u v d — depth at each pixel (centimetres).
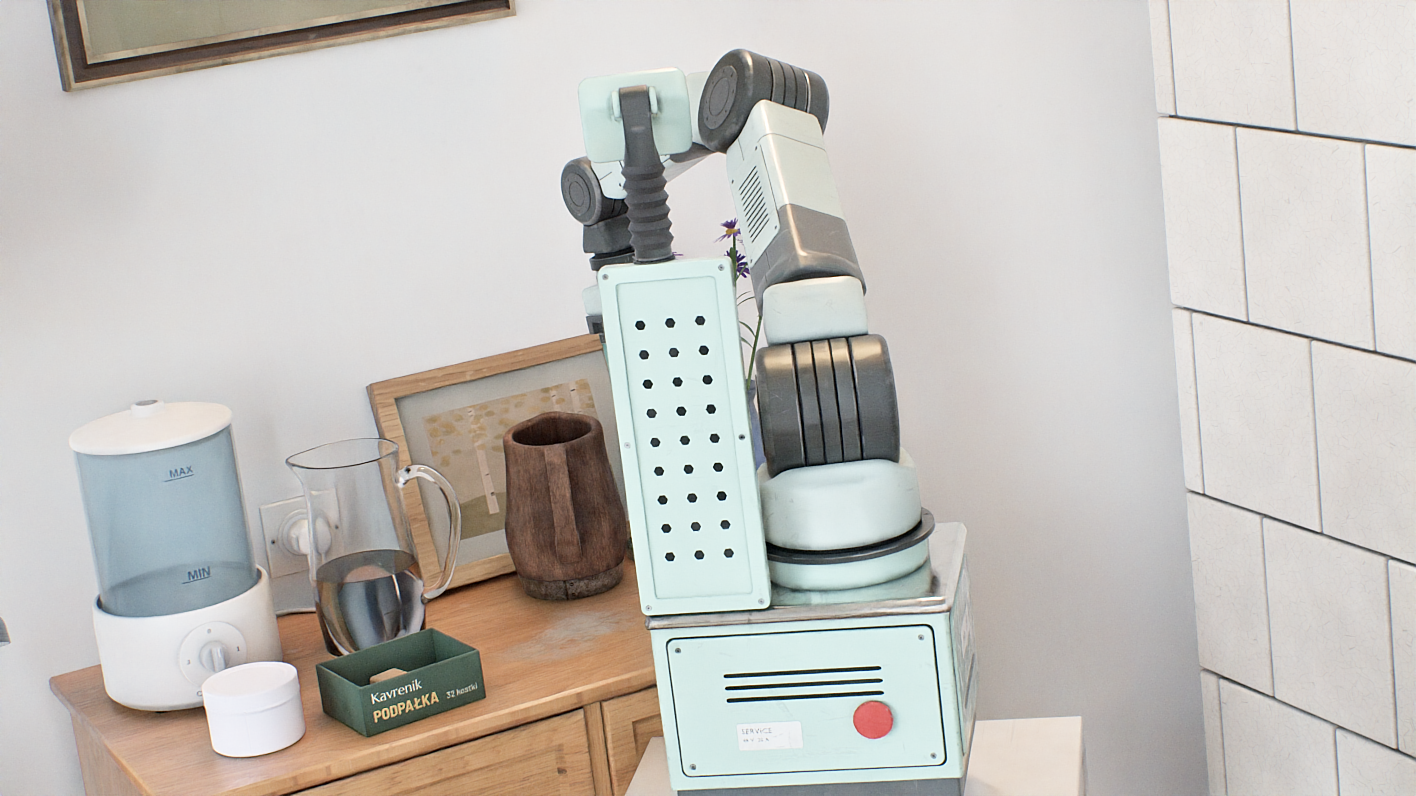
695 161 264.2
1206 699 334.3
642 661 260.6
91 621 280.7
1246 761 329.3
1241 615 323.5
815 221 233.5
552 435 287.7
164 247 277.3
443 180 290.3
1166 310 339.0
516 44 291.5
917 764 221.0
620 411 216.7
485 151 292.0
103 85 269.2
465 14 285.9
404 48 285.6
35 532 276.2
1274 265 302.5
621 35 297.1
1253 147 301.2
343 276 286.9
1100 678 344.4
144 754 252.2
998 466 331.1
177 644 259.4
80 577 279.3
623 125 210.7
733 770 223.8
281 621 286.1
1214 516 323.9
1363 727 306.6
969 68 319.0
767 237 233.6
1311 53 288.6
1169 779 352.7
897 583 221.6
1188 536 347.0
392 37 284.8
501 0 287.6
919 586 220.2
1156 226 335.9
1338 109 286.7
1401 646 297.2
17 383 272.7
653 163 211.7
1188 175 313.3
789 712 221.6
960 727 221.1
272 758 247.2
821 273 228.2
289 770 243.7
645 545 219.5
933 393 324.8
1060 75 325.2
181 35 272.3
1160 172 334.8
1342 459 299.2
